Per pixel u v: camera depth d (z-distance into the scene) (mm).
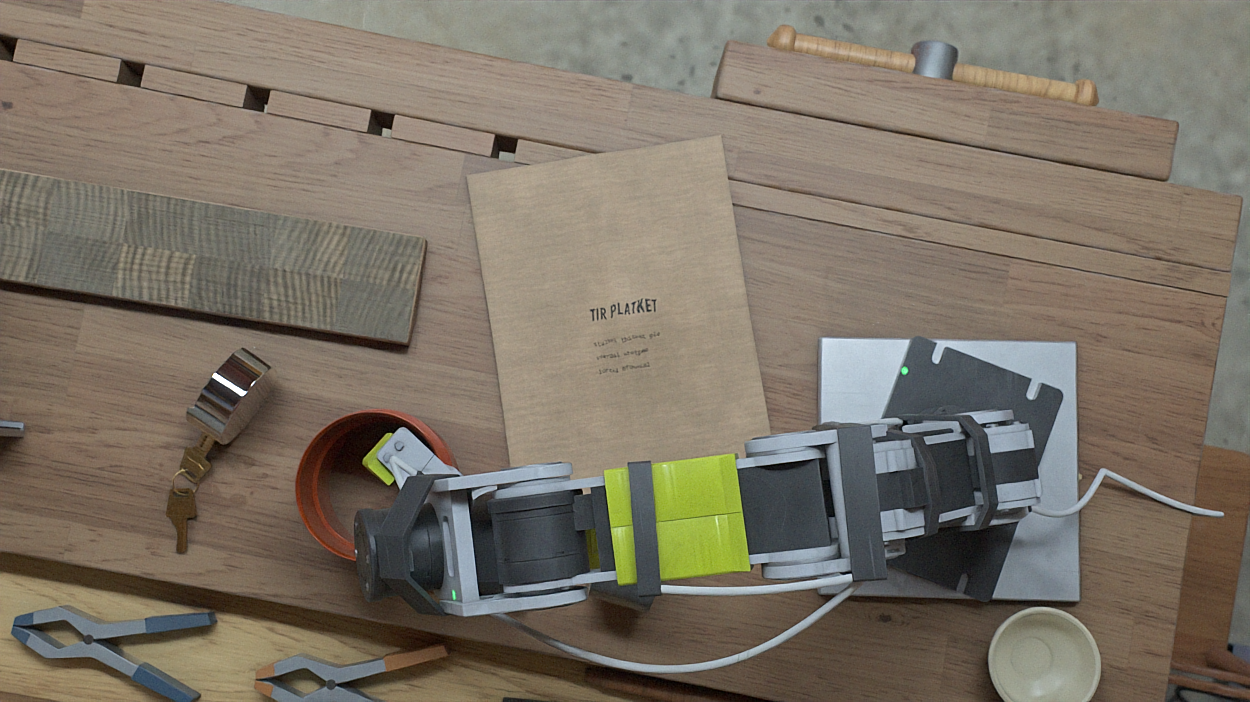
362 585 920
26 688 1227
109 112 1222
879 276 1213
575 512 849
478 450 1200
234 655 1230
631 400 1191
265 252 1190
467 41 2107
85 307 1208
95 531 1193
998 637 1148
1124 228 1217
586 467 1195
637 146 1222
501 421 1202
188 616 1210
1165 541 1196
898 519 858
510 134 1223
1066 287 1213
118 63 1226
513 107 1224
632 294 1190
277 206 1216
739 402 1200
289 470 1198
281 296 1187
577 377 1198
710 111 1224
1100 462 1201
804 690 1185
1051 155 1223
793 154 1222
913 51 1323
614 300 1190
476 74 1226
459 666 1229
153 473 1197
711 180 1216
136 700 1226
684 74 2104
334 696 1205
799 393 1205
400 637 1231
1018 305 1212
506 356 1202
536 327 1204
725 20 2111
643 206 1212
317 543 1193
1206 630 1754
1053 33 2111
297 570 1191
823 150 1222
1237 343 2075
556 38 2108
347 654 1230
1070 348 1197
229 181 1218
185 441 1200
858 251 1215
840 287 1212
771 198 1219
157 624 1209
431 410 1202
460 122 1223
